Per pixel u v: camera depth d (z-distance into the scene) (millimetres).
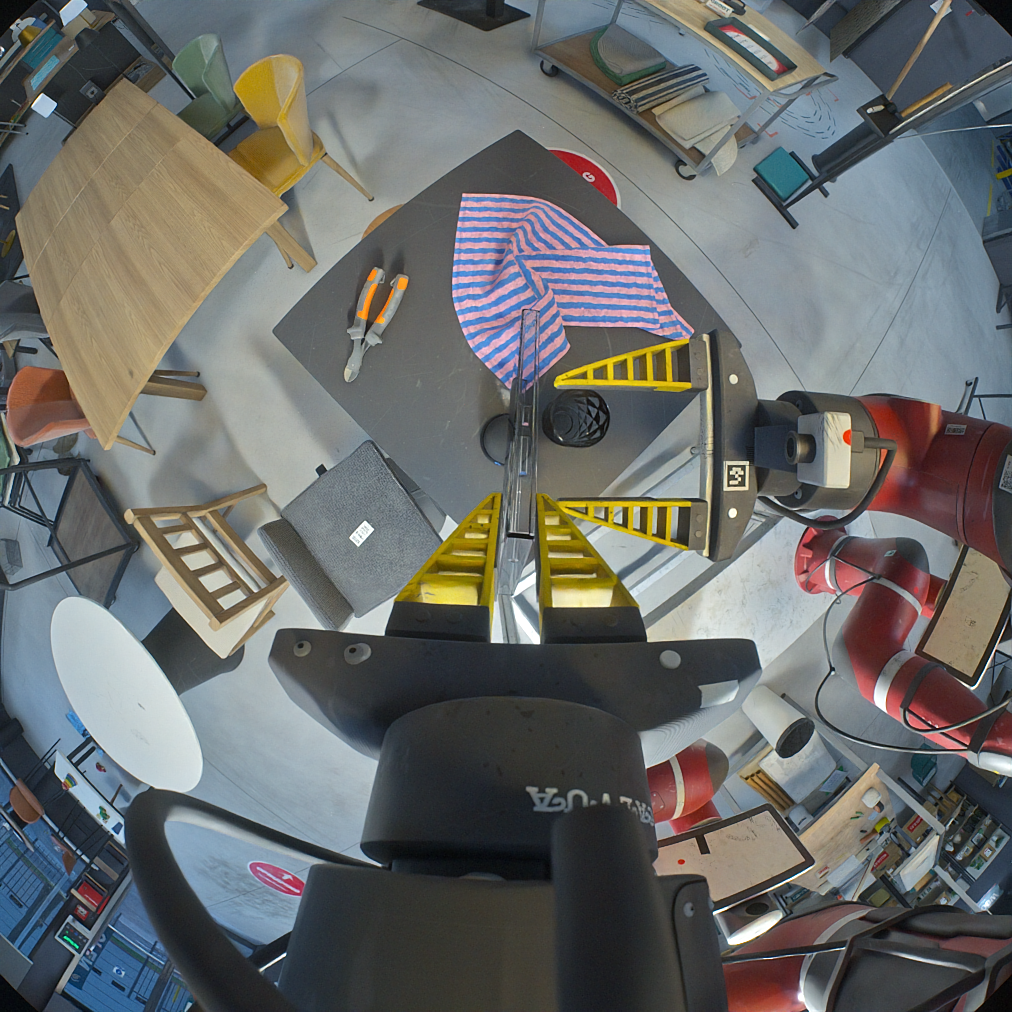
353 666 93
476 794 54
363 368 603
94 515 1387
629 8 1223
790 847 357
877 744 302
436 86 1337
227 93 789
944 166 1428
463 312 595
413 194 1451
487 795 54
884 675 411
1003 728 159
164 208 712
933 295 1649
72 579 1419
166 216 719
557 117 1412
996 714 184
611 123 1427
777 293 1608
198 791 1842
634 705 84
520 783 56
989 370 1781
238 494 1398
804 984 71
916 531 1889
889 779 997
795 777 1815
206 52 590
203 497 1587
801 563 822
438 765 60
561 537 165
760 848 378
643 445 648
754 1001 99
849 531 834
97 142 576
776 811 438
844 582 693
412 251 578
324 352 594
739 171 1491
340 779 1849
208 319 1464
